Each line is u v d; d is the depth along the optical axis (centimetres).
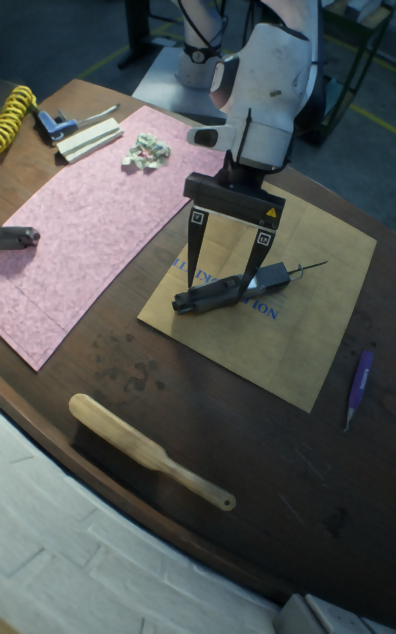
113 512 38.7
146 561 31.1
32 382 50.6
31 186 63.2
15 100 67.4
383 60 241.1
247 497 46.5
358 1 104.2
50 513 28.1
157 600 24.3
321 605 27.9
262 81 30.4
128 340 53.6
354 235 61.5
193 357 53.1
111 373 51.8
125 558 29.5
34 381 50.6
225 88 35.5
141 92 86.2
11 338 52.3
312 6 33.6
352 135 195.5
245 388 51.9
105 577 23.4
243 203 36.1
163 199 62.1
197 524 44.9
